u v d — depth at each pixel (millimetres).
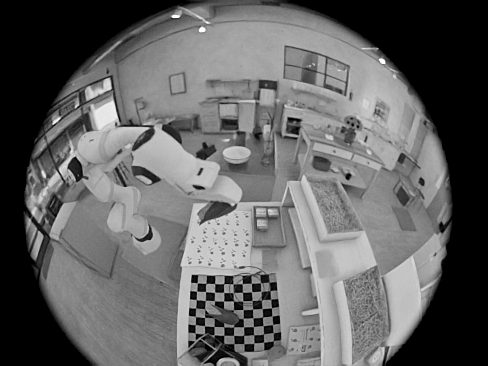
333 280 440
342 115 2619
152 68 2205
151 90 2791
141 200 1976
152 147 245
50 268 852
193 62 2221
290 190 757
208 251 740
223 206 474
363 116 2361
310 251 526
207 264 694
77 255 745
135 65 1964
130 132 334
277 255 723
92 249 991
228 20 1115
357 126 1236
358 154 1447
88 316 737
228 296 596
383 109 1839
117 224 511
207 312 543
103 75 1494
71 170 271
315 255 513
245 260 709
